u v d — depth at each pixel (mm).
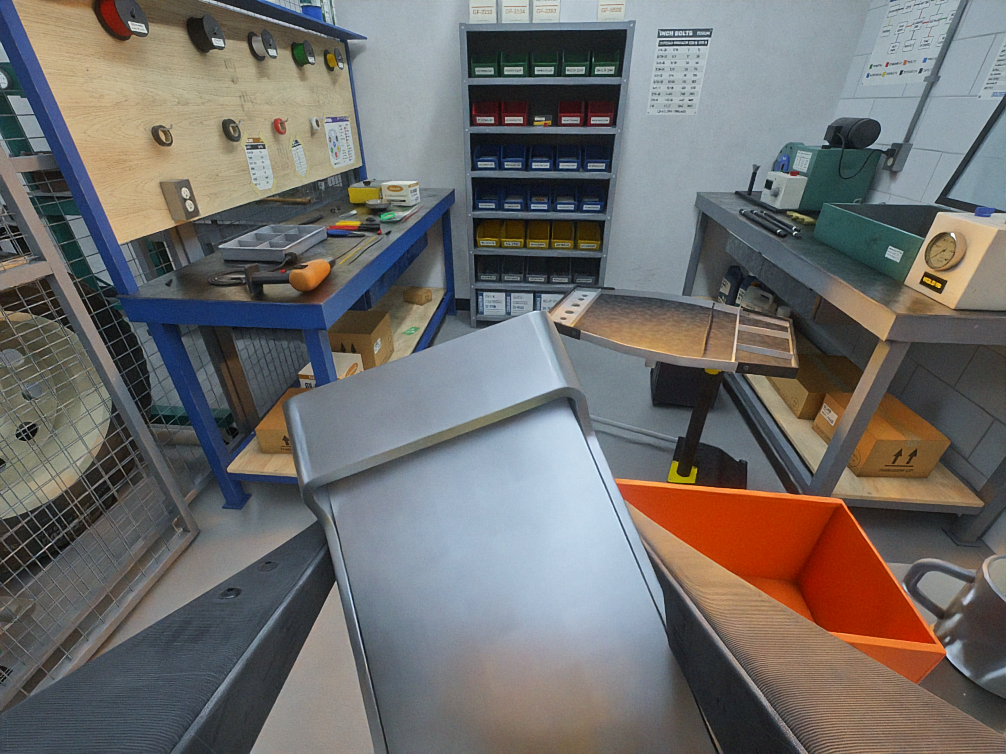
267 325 1345
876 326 1308
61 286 1135
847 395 1824
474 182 3037
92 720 56
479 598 98
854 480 1662
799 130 2725
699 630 80
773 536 453
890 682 66
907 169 2107
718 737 74
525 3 2353
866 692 64
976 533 1631
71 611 1313
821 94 2625
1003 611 369
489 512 103
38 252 1091
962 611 404
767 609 83
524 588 98
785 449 1840
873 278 1474
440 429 96
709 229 3064
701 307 1726
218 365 1839
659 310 1701
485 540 101
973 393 1735
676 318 1637
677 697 90
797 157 2395
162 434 1940
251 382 2624
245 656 69
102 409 1735
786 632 76
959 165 1743
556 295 3095
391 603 98
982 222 1197
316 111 2376
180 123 1508
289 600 84
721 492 429
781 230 1949
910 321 1241
